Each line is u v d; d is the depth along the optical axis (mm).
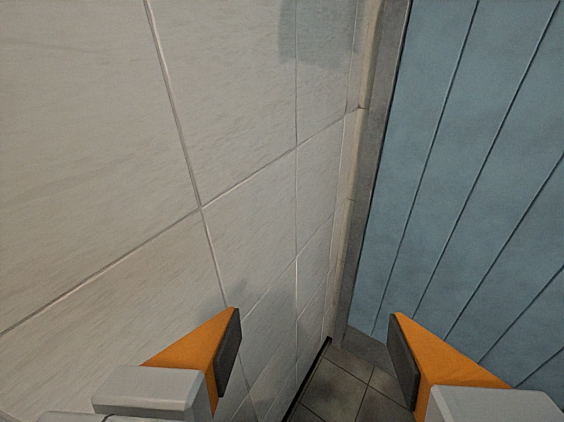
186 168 253
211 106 255
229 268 367
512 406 64
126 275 234
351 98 554
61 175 171
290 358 783
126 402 70
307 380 1049
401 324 97
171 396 70
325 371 1074
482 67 440
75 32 155
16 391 188
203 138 259
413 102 522
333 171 600
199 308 337
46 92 153
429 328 802
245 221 365
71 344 211
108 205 202
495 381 74
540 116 431
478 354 748
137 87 193
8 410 187
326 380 1047
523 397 66
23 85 144
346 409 966
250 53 276
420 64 485
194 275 310
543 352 635
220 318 104
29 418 201
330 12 383
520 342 655
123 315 244
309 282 708
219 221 318
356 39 486
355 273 856
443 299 720
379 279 816
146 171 219
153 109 208
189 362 84
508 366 711
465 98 473
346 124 577
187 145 246
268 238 436
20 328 178
